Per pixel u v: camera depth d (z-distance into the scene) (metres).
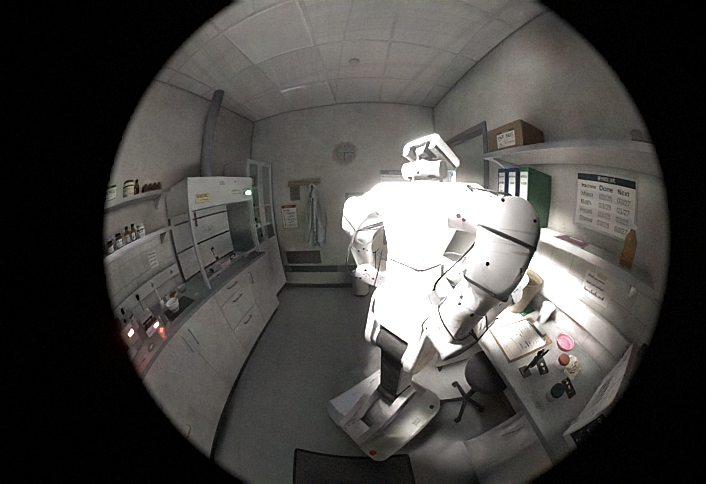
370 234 0.607
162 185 0.404
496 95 0.774
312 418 0.652
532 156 0.559
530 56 0.272
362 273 0.660
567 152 0.330
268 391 0.763
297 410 0.685
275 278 2.110
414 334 0.389
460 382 0.997
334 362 1.264
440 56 0.817
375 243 2.467
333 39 0.584
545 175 0.556
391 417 0.478
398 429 0.477
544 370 0.301
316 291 2.458
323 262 2.459
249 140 1.689
